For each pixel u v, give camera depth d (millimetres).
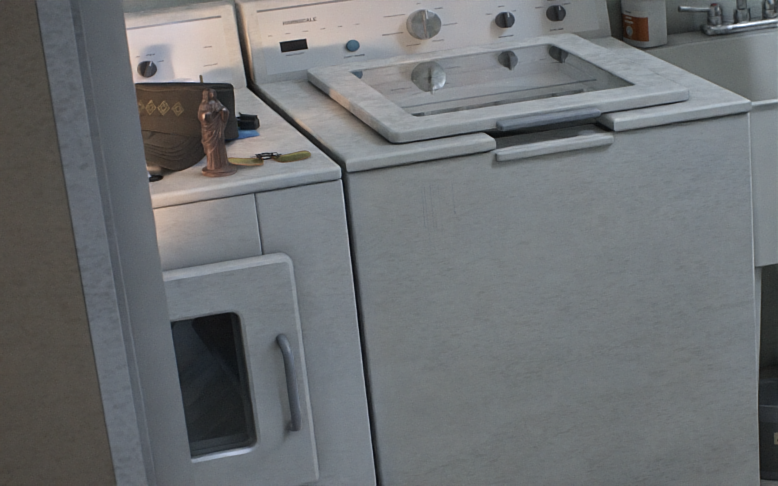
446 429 3448
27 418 1301
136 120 1404
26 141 1236
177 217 3128
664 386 3556
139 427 1387
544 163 3327
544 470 3540
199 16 3677
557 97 3400
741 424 3637
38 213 1255
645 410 3561
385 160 3230
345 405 3337
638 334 3501
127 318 1356
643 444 3585
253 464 3286
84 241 1272
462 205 3307
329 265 3238
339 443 3359
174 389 1486
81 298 1284
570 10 3883
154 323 1463
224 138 3172
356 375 3324
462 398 3436
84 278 1280
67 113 1239
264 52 3720
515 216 3345
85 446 1321
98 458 1327
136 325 1460
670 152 3394
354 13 3760
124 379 1314
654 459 3604
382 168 3241
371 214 3262
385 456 3429
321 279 3242
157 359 1474
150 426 1492
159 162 3194
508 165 3308
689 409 3590
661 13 4046
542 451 3524
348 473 3384
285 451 3296
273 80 3732
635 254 3442
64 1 1213
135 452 1335
